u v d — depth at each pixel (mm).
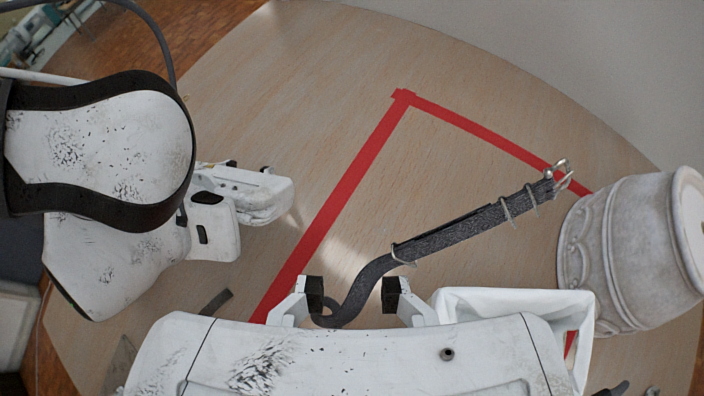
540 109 534
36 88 60
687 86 259
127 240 174
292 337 110
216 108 573
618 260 258
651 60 299
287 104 559
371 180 484
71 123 79
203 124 558
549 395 72
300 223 462
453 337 109
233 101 576
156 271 203
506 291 270
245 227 463
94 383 328
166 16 2161
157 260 204
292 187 336
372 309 405
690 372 235
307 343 108
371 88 564
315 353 103
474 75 573
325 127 531
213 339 103
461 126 519
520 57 558
